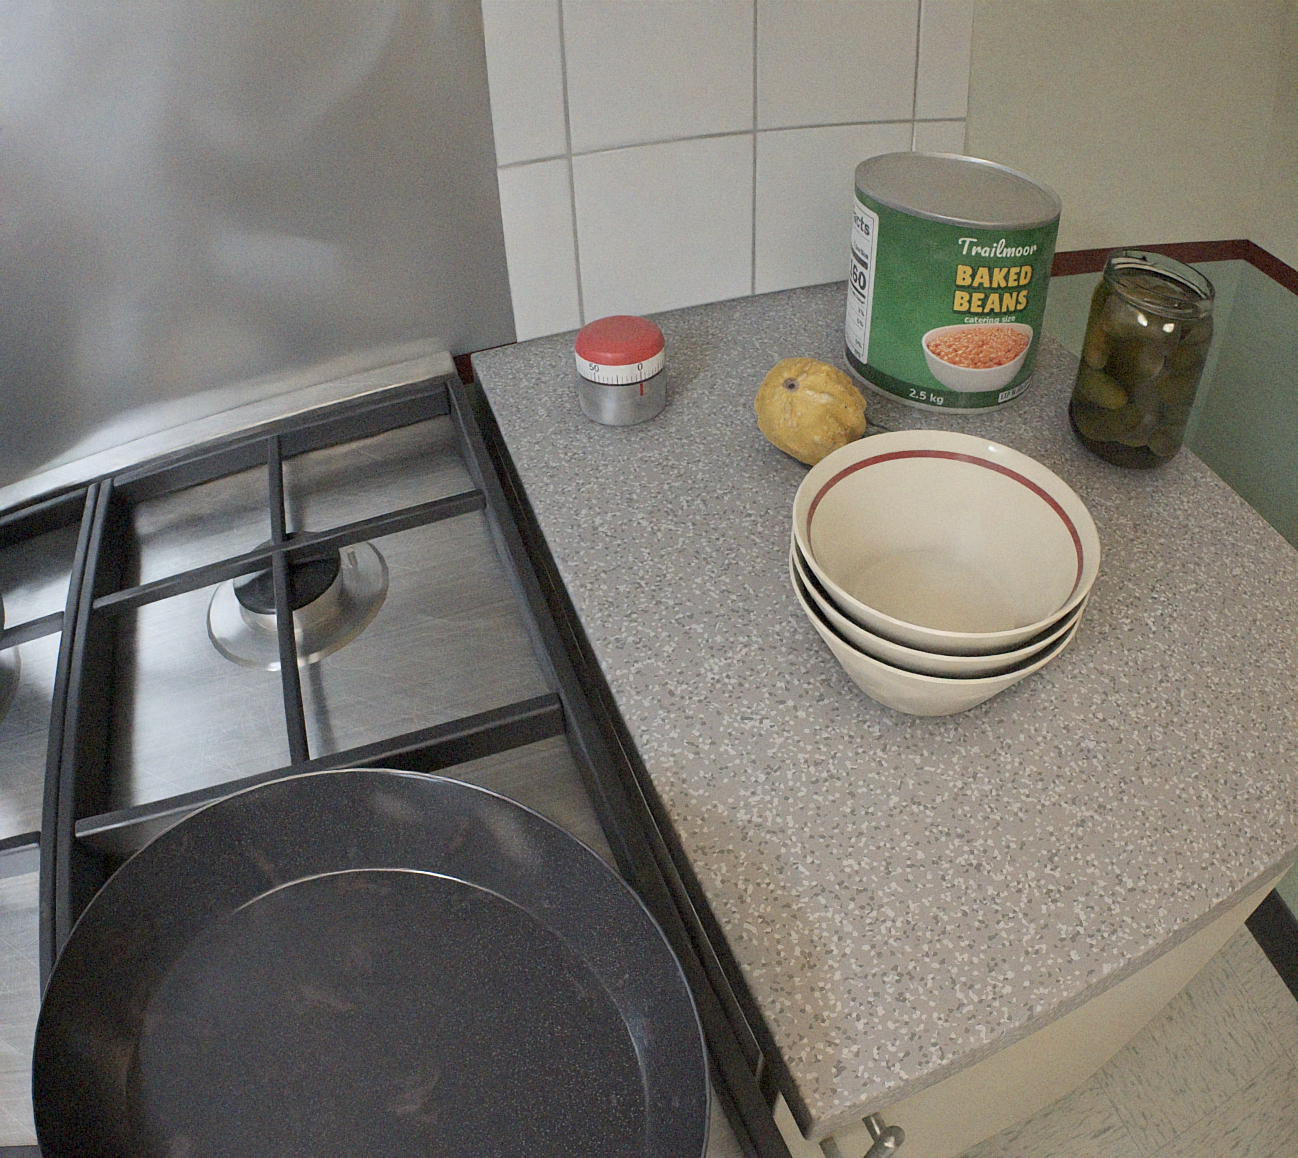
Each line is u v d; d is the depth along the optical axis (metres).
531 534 0.645
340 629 0.566
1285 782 0.423
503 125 0.634
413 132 0.615
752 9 0.634
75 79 0.476
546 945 0.370
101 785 0.466
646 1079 0.325
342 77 0.566
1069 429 0.659
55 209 0.529
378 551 0.623
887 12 0.667
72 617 0.521
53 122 0.488
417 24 0.561
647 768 0.456
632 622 0.526
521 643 0.560
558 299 0.746
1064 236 0.894
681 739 0.467
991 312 0.615
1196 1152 0.992
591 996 0.353
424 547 0.625
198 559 0.623
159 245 0.587
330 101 0.574
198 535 0.643
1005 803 0.431
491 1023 0.343
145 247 0.582
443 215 0.667
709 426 0.663
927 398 0.669
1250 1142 0.982
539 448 0.648
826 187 0.763
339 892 0.385
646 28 0.619
